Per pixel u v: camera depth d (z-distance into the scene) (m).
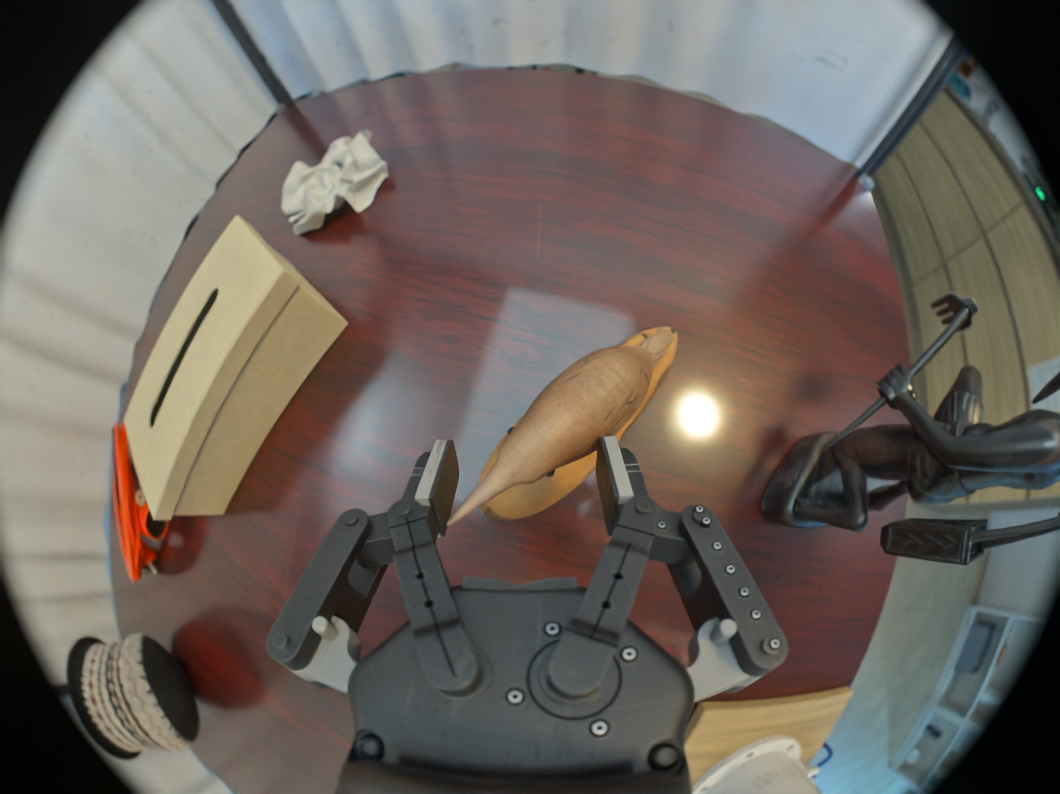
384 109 0.372
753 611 0.066
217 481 0.233
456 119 0.347
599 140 0.321
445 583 0.078
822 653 0.191
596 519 0.241
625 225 0.291
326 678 0.059
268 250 0.199
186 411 0.181
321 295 0.300
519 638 0.070
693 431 0.249
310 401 0.276
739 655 0.060
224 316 0.192
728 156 0.310
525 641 0.069
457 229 0.302
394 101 0.376
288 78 0.383
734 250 0.280
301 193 0.310
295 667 0.058
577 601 0.078
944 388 0.863
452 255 0.296
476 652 0.066
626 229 0.290
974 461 0.064
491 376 0.269
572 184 0.306
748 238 0.283
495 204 0.306
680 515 0.106
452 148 0.332
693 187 0.299
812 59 0.192
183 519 0.261
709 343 0.263
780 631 0.059
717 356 0.260
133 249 0.268
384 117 0.366
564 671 0.056
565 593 0.081
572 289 0.280
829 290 0.266
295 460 0.266
